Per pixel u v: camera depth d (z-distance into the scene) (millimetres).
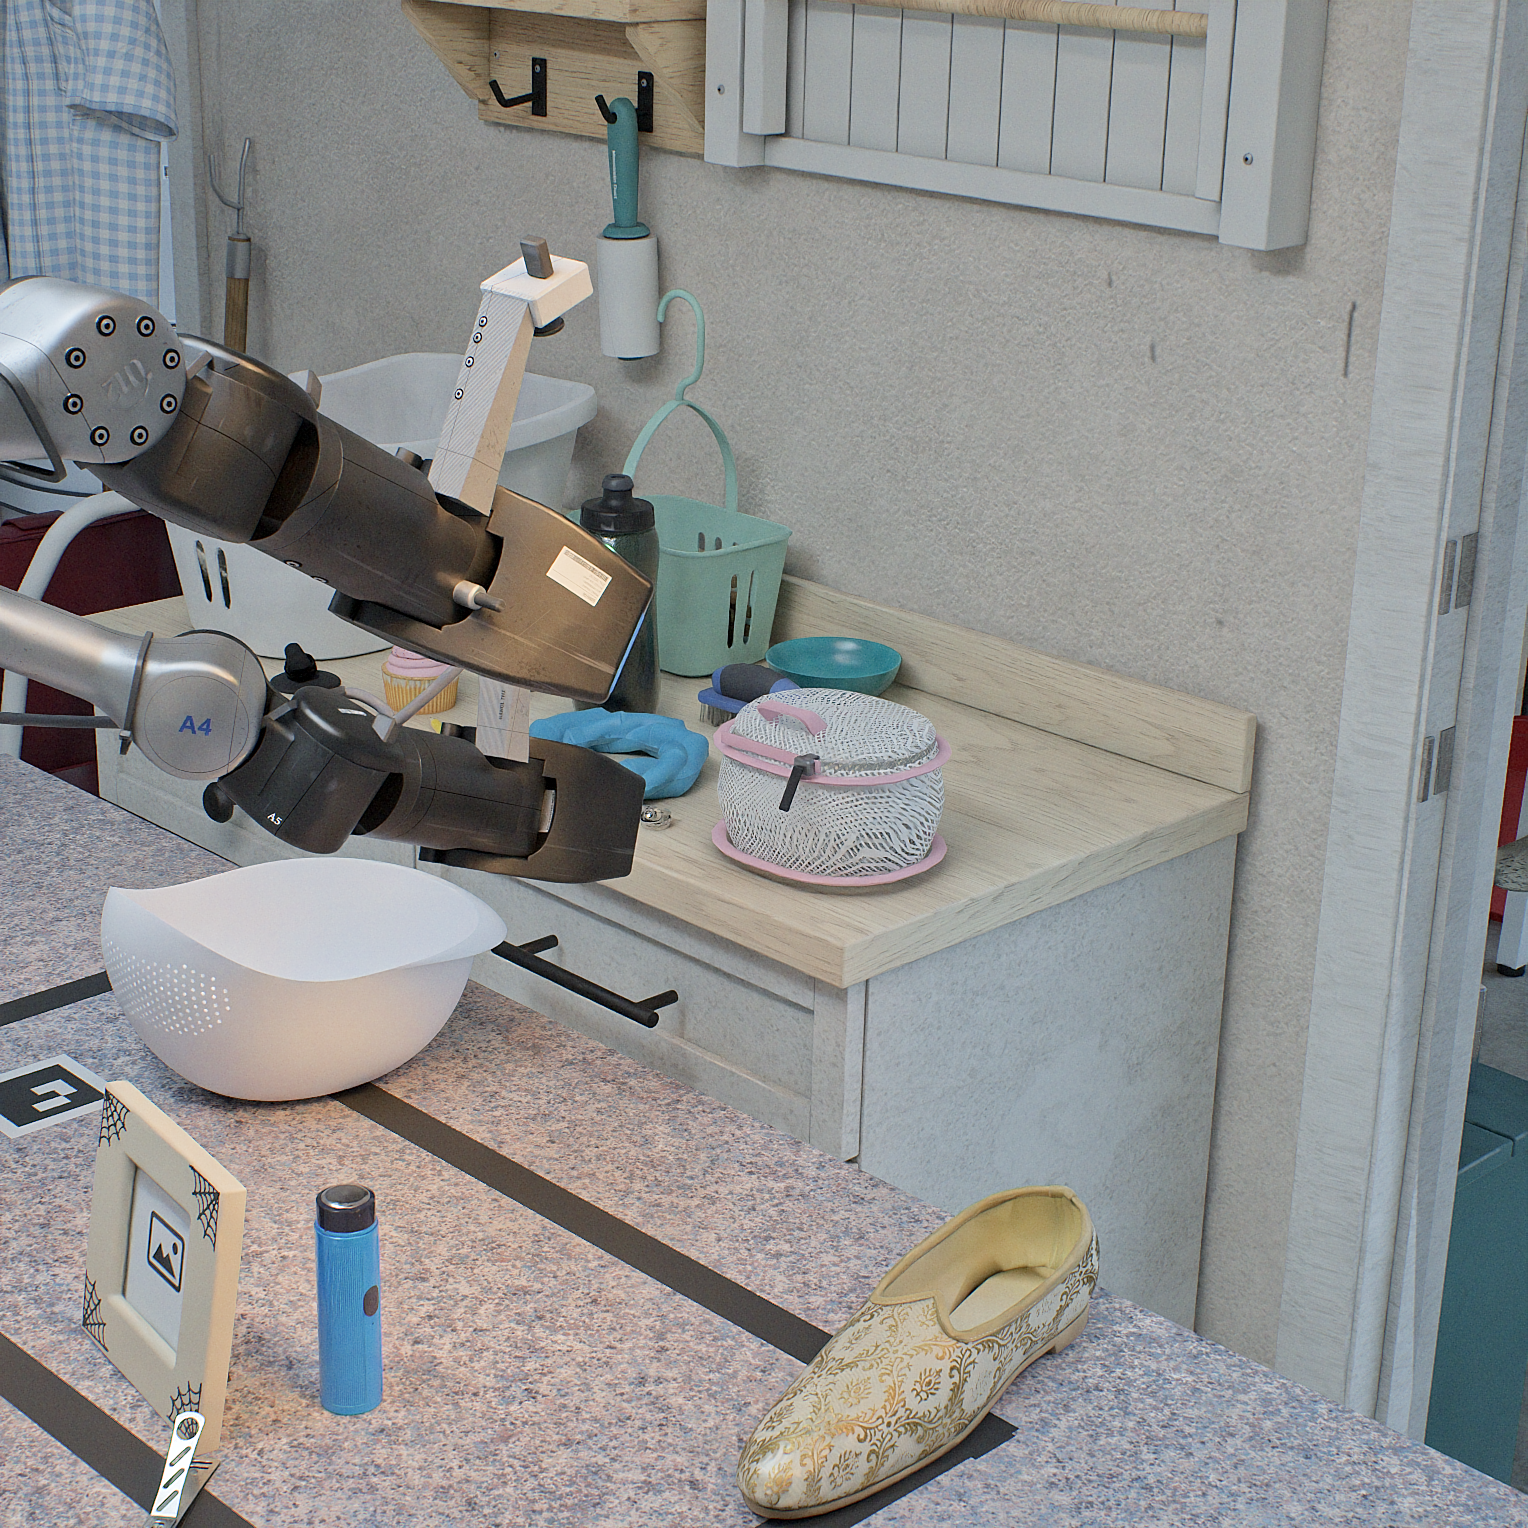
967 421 2147
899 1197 1637
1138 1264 2085
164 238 4139
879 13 2109
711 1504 1339
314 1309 1502
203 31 2781
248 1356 1455
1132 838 1917
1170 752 2038
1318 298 1887
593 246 2421
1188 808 1970
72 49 2305
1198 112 1916
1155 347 1998
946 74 2074
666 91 2220
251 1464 1362
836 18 2142
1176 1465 1380
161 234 4136
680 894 1827
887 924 1754
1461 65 1758
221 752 1422
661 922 1874
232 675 1412
